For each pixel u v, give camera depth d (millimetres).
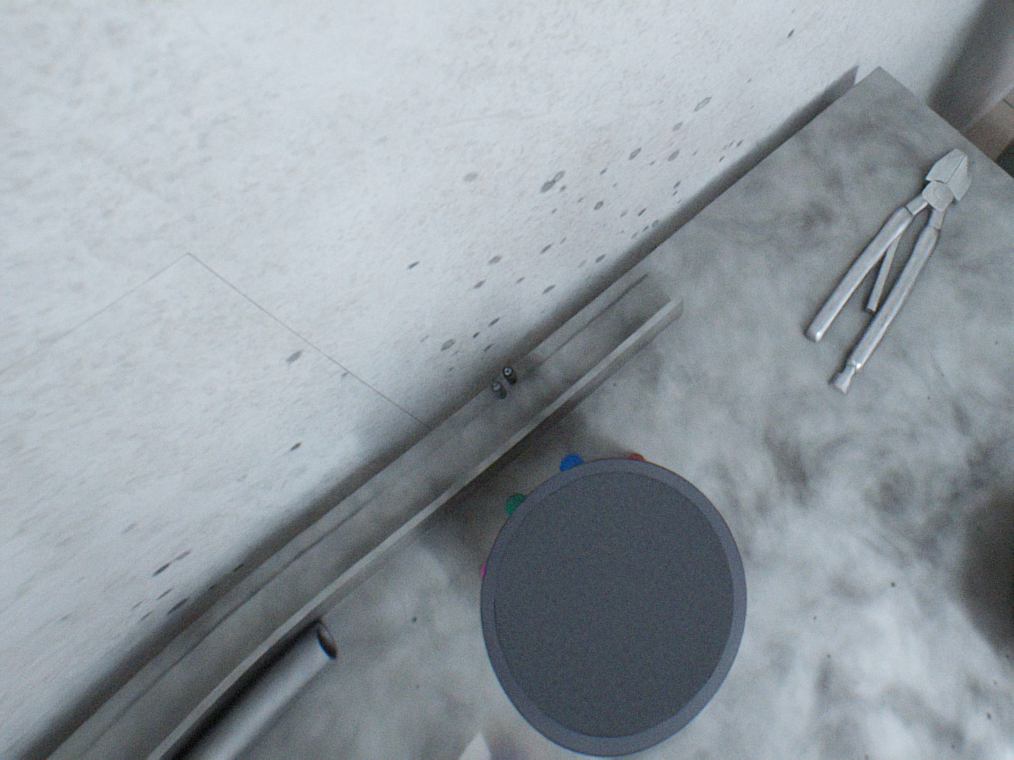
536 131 415
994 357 603
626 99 464
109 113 225
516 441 524
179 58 232
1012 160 1052
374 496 535
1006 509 543
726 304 619
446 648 487
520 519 385
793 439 567
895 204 670
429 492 534
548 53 372
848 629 501
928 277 636
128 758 464
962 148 702
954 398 585
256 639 482
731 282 628
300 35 260
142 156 245
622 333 599
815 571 520
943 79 1160
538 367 584
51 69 203
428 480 539
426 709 470
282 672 459
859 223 659
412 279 430
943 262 643
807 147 697
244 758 462
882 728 472
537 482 546
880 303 623
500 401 570
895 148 699
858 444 566
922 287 631
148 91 231
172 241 280
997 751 470
